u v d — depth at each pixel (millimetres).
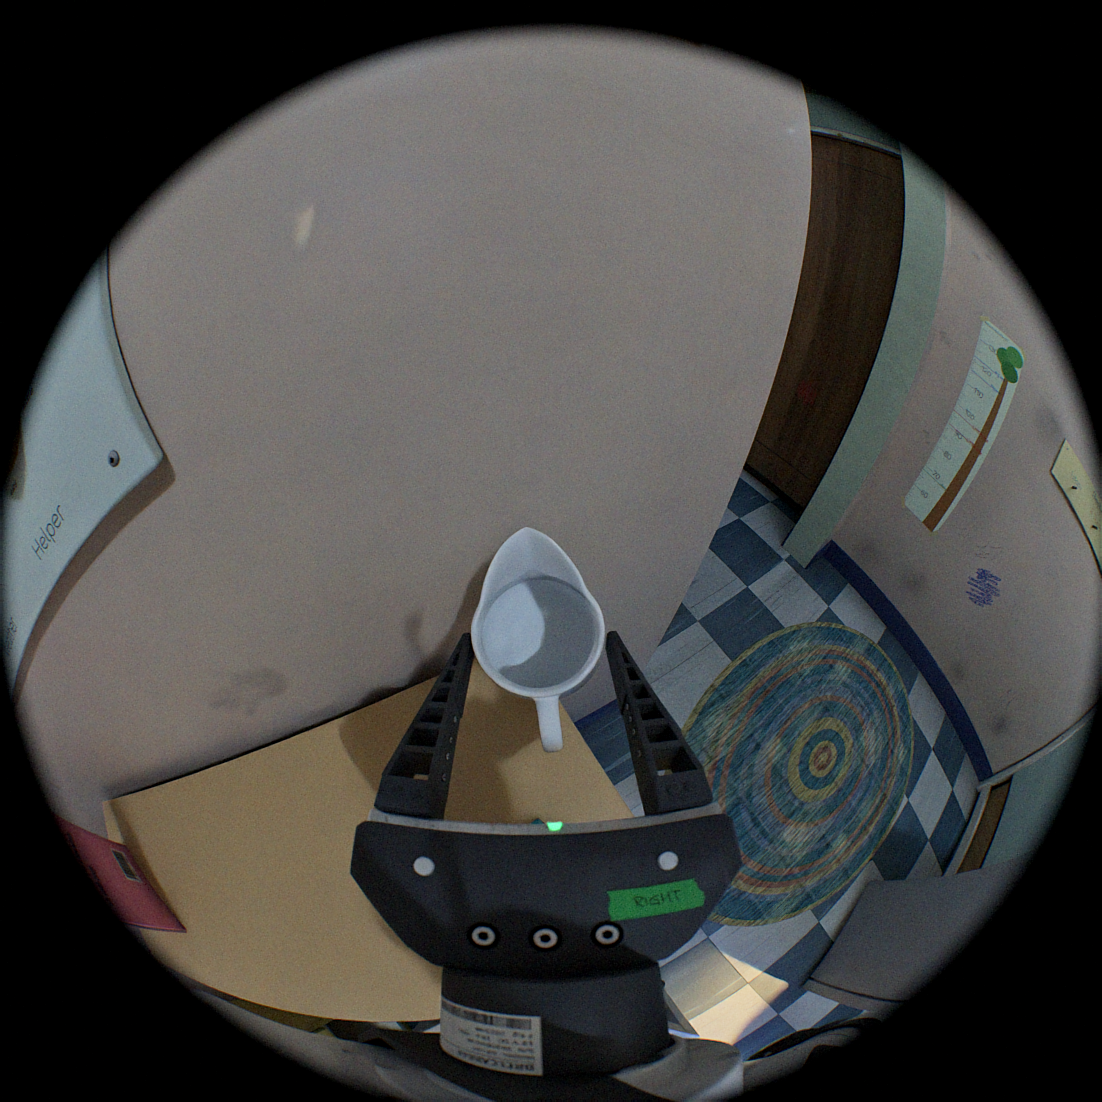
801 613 1166
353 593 202
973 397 398
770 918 502
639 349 175
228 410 89
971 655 652
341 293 86
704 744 893
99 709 84
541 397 173
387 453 152
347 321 96
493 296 119
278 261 59
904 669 954
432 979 118
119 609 87
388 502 172
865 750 788
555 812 222
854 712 886
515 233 97
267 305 70
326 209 53
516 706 277
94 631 72
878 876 462
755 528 1458
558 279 124
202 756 208
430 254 91
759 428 1491
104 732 91
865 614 1143
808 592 1227
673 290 150
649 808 95
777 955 396
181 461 85
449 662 149
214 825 161
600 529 291
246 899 120
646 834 77
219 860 137
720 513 395
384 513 175
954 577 715
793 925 460
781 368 1197
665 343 179
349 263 77
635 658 676
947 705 769
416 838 73
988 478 460
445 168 60
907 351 501
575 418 195
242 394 89
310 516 150
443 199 72
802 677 997
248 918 105
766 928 482
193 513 103
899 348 523
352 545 177
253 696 206
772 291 171
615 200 95
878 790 680
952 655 755
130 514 74
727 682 1012
